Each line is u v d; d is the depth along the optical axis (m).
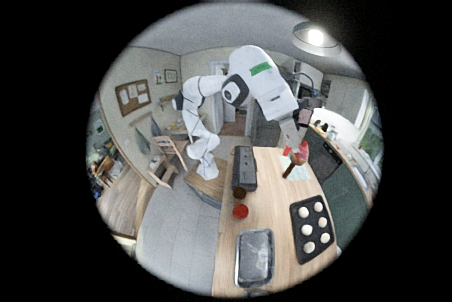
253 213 0.378
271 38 0.619
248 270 0.134
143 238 0.389
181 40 0.557
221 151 2.120
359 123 0.446
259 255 0.197
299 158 0.202
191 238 0.698
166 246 0.479
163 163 1.385
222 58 1.302
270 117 0.138
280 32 0.398
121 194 0.739
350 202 0.358
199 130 0.524
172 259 0.344
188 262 0.390
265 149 0.796
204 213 1.029
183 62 1.275
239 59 0.121
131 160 0.712
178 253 0.459
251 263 0.166
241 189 0.390
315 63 0.816
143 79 0.614
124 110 0.489
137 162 0.829
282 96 0.124
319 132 1.296
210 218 0.980
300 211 0.330
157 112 1.177
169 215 0.884
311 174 0.550
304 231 0.232
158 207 0.926
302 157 0.216
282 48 0.841
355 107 0.409
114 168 0.997
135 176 1.238
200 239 0.714
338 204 0.578
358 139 0.560
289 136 0.173
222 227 0.318
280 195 0.450
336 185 0.753
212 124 2.457
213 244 0.683
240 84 0.163
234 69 0.150
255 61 0.112
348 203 0.389
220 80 0.299
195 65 1.378
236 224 0.334
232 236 0.284
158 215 0.821
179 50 0.870
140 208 0.769
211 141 0.578
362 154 0.426
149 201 0.945
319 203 0.323
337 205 0.590
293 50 0.762
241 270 0.136
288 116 0.171
